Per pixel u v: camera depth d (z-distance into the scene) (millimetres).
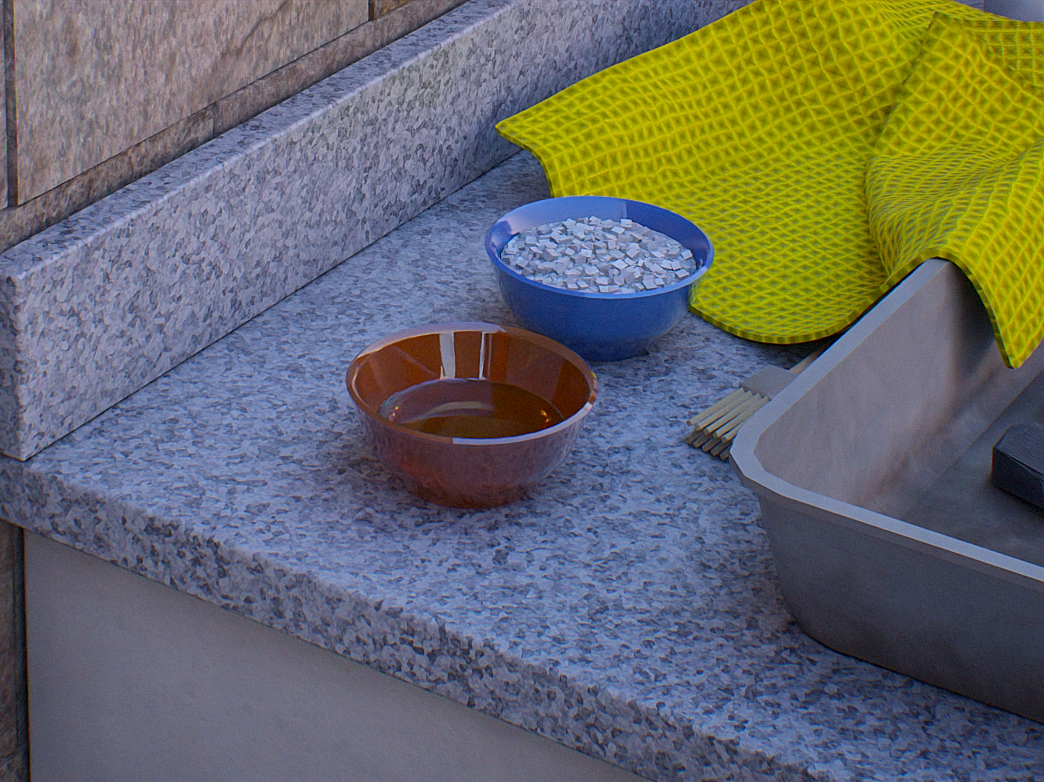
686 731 1004
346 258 1311
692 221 1352
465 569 1085
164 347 1205
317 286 1288
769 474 1017
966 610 996
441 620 1054
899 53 1432
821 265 1318
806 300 1286
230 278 1234
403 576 1079
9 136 1128
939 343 1169
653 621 1058
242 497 1126
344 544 1098
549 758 1070
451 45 1344
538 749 1071
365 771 1123
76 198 1174
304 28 1283
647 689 1020
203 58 1222
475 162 1389
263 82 1264
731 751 996
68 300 1141
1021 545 1112
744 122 1426
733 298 1285
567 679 1026
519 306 1225
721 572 1089
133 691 1180
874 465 1123
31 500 1146
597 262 1235
